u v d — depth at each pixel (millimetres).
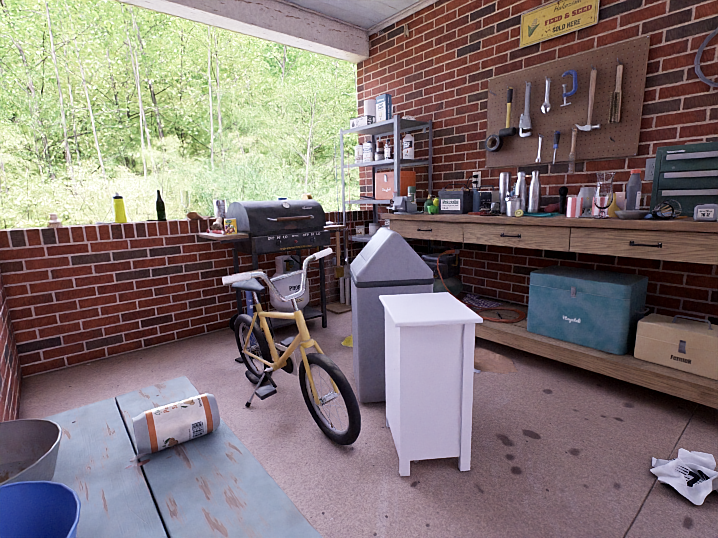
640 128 2086
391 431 1548
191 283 2804
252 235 2491
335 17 3283
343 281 3558
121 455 597
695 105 1902
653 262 2124
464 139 2935
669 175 1767
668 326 1737
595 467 1405
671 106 1973
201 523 468
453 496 1287
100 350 2487
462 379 1336
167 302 2715
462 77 2873
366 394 1851
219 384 2112
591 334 1970
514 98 2573
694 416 1702
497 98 2664
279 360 1810
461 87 2891
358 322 1788
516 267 2754
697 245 1518
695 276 1994
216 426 635
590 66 2208
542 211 2554
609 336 1907
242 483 532
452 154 3037
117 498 511
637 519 1179
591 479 1347
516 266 2752
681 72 1925
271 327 2677
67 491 435
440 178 3159
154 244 2612
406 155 3165
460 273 3138
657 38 1978
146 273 2603
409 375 1309
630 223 1664
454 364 1327
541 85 2429
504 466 1422
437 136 3123
